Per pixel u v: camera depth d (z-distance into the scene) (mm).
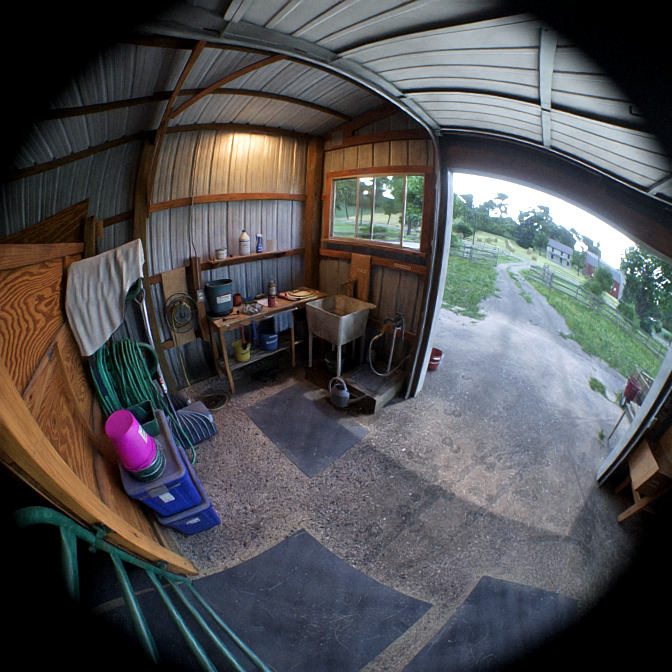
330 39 308
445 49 244
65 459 268
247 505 1401
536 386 2741
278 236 2892
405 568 952
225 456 1796
